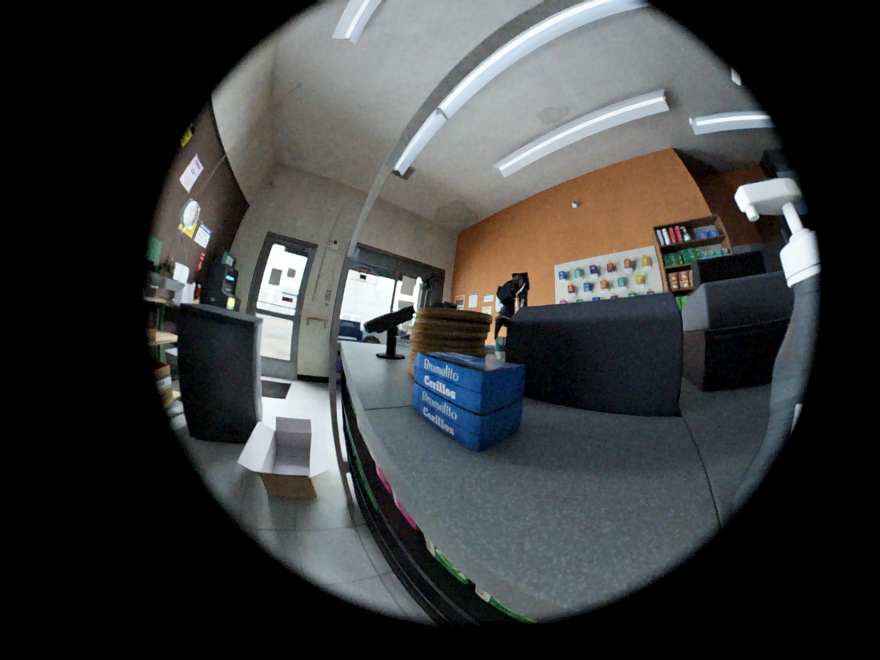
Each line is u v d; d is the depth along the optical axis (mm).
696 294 222
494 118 1542
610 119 1175
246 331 566
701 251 1022
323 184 2164
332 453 761
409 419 164
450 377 156
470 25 471
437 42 626
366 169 2221
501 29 59
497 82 1087
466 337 340
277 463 386
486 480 84
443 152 2073
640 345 177
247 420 407
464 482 81
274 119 752
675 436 82
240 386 446
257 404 571
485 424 126
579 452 108
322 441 676
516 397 160
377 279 2853
